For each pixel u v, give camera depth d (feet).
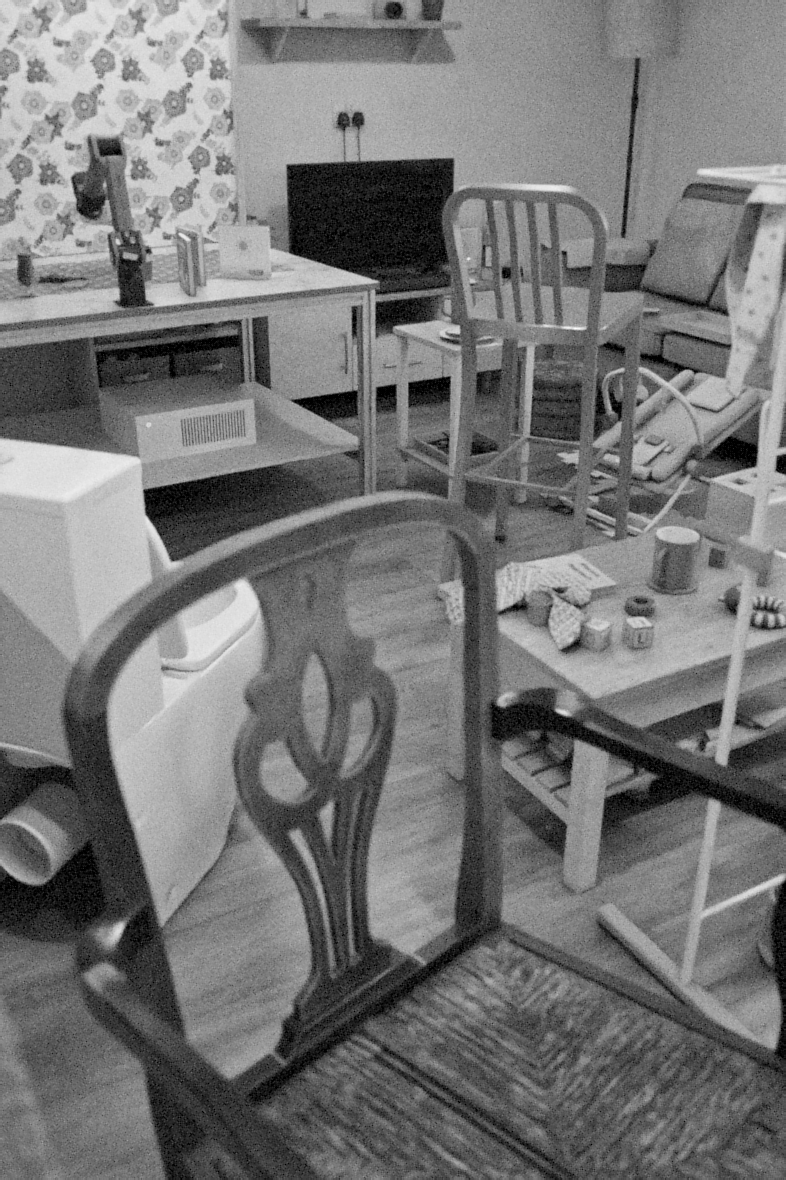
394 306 15.764
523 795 7.181
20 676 5.129
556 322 8.601
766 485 4.378
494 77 15.279
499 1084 3.470
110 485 4.879
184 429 10.844
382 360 14.492
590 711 3.740
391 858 6.614
